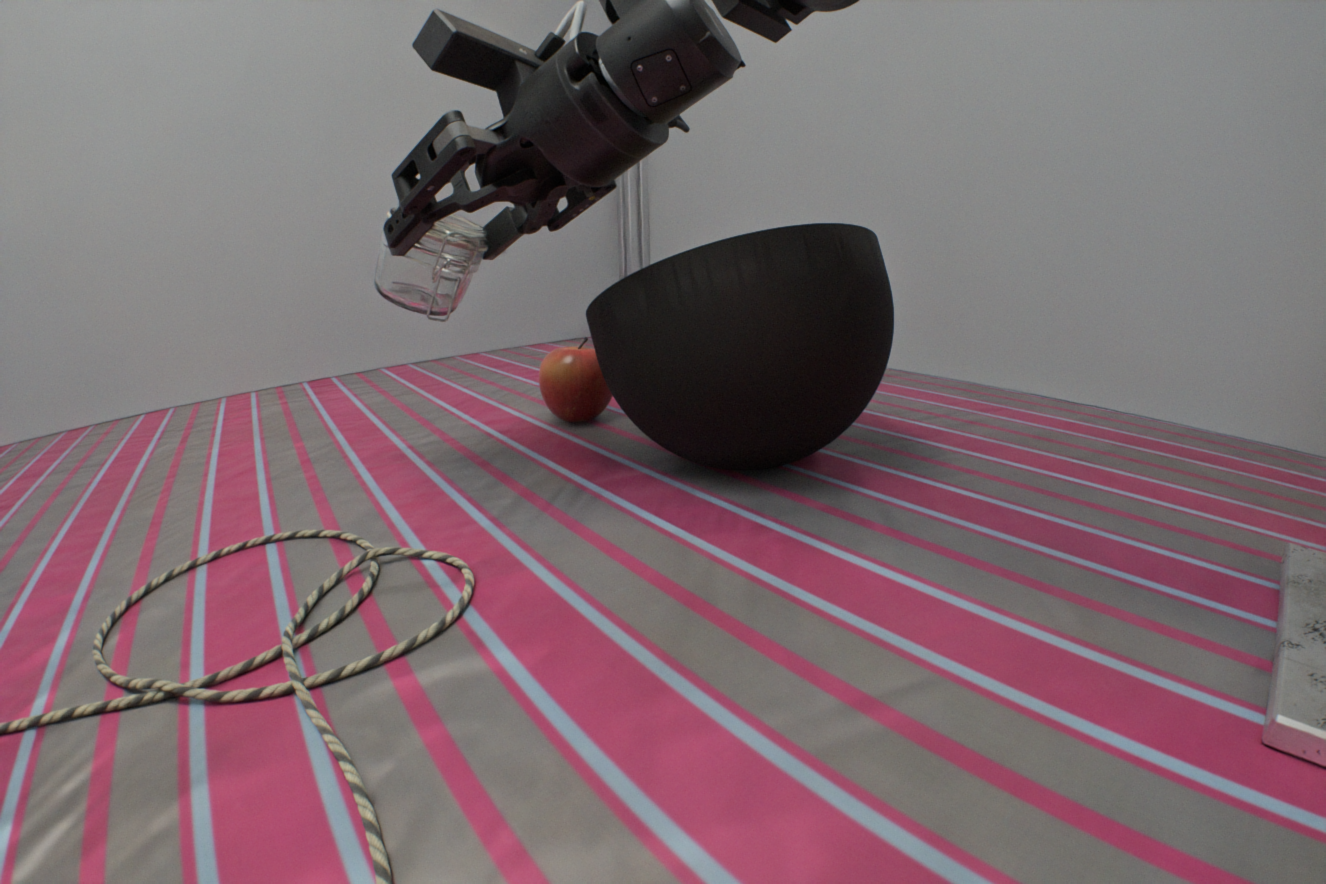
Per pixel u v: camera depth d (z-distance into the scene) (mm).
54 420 544
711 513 336
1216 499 312
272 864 116
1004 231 574
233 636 211
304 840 126
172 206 599
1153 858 109
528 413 555
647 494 364
